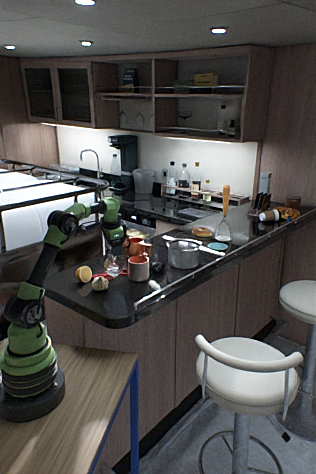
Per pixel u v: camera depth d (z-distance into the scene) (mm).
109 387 1208
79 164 3966
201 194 3062
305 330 2815
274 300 2838
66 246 2165
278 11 1411
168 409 2040
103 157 3708
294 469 1977
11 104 3690
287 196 2455
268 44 2342
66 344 1548
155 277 1567
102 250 2383
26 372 1074
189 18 1509
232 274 2259
